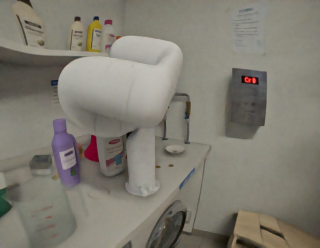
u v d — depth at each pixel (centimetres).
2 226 35.1
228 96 91.6
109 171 64.2
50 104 78.1
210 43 89.5
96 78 19.6
